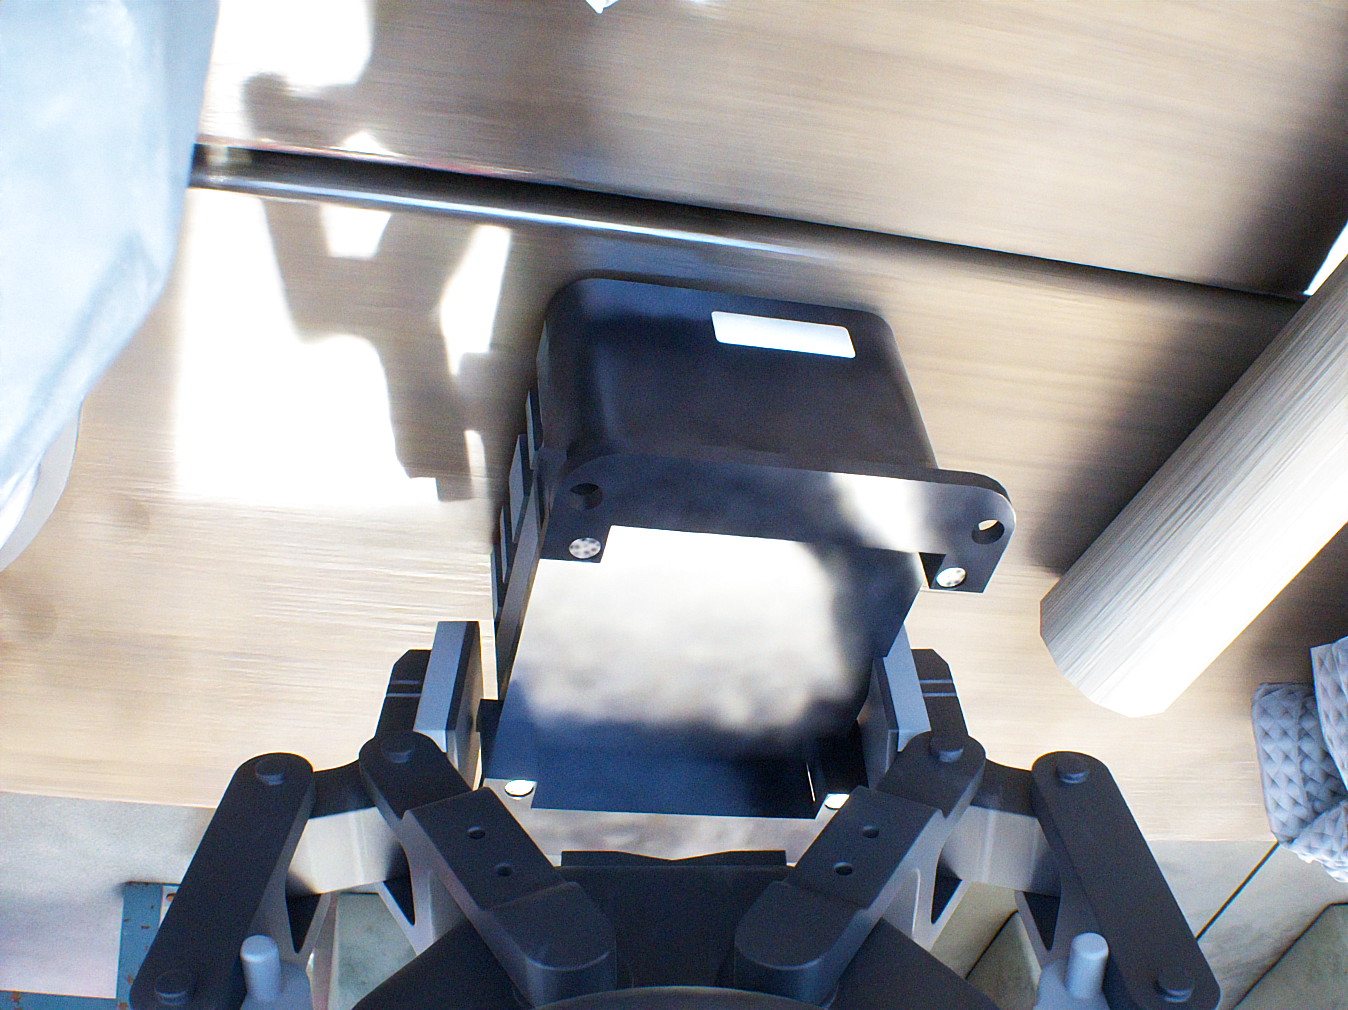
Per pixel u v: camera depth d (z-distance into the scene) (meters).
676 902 0.214
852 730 0.287
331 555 0.298
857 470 0.224
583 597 0.252
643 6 0.230
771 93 0.243
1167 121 0.255
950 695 0.268
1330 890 2.040
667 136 0.246
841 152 0.252
